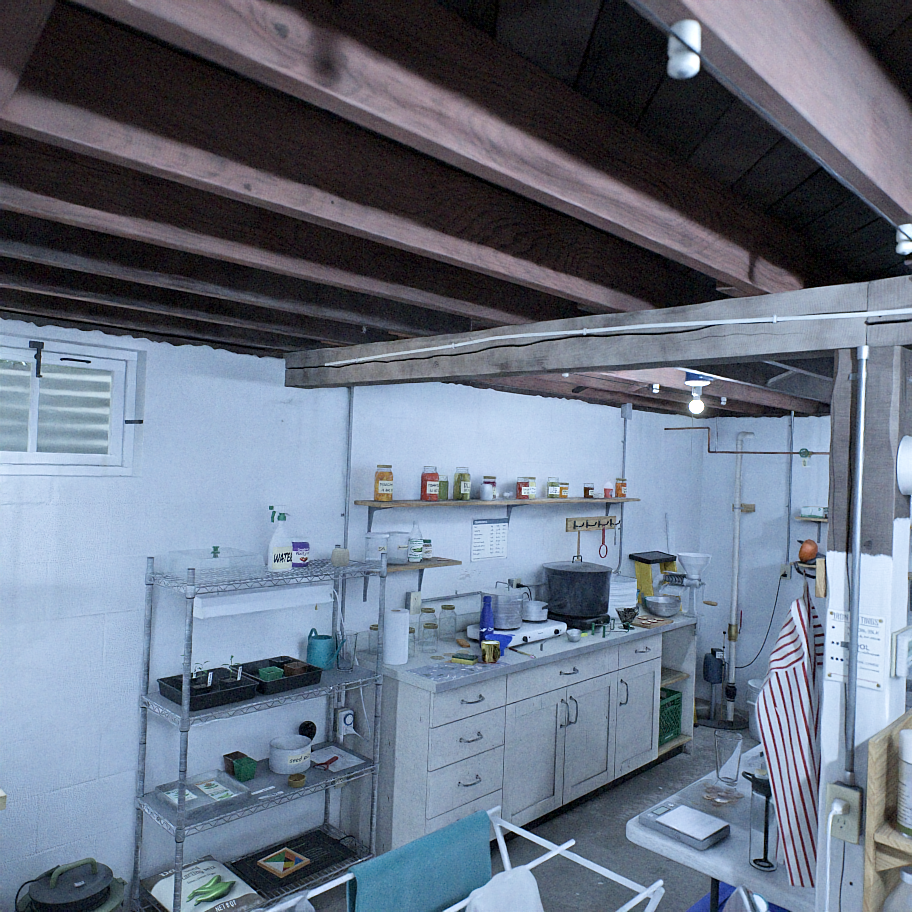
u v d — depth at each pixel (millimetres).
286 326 2768
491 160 1125
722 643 5962
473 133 1096
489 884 1485
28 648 2614
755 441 5834
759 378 3893
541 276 1867
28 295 2527
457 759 3289
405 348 2772
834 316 1736
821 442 5497
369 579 3687
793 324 1806
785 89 879
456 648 3757
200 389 3043
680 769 4630
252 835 3254
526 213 1821
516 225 1796
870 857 1525
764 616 5739
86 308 2659
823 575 1739
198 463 3044
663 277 2289
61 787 2699
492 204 1734
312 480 3437
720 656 5553
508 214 1774
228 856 3175
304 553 3167
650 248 1519
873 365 1681
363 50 951
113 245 1927
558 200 1261
